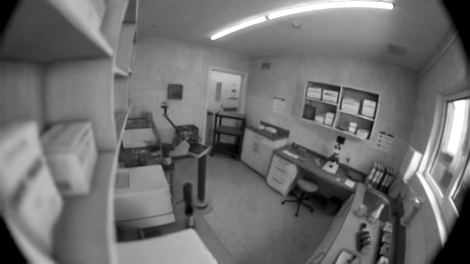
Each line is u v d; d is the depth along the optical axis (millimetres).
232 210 1831
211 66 2852
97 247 78
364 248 344
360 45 1068
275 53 2605
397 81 966
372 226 511
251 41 2124
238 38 2058
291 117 2597
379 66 1171
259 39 1965
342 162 1784
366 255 312
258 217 1722
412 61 582
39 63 100
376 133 1327
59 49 98
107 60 256
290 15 1057
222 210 1811
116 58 599
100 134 292
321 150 2109
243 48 2628
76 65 201
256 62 3230
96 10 139
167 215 626
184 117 2856
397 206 500
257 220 1666
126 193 484
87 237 81
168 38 2163
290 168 2017
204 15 1312
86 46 138
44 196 52
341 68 1705
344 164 1746
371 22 584
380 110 1261
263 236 1394
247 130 3002
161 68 2308
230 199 2059
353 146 1641
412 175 497
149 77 2231
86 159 185
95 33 117
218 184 2400
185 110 2827
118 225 464
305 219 1634
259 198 2128
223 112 3432
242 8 1102
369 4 398
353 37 986
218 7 1119
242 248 1216
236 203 1982
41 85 129
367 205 906
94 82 250
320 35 1282
